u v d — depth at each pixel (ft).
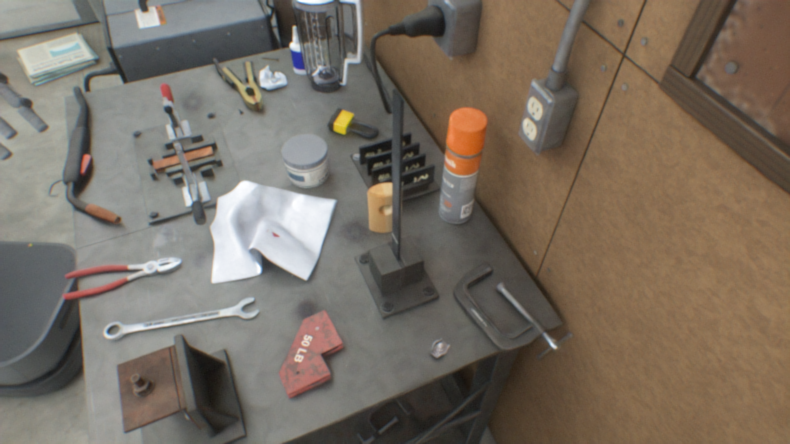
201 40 4.951
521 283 3.147
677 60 1.822
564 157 2.708
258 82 4.362
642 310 2.513
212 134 3.822
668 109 2.003
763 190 1.749
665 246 2.241
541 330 2.879
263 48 5.262
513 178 3.266
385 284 2.967
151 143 3.846
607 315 2.791
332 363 2.817
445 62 3.646
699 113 1.804
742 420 2.150
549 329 2.958
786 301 1.799
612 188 2.438
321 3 3.633
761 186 1.751
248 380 2.754
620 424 3.009
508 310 3.030
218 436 2.537
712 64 1.745
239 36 5.072
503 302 3.063
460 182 3.124
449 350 2.870
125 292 3.083
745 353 2.028
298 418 2.633
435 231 3.390
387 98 4.105
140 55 4.824
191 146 3.764
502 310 3.030
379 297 3.038
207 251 3.274
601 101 2.327
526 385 4.089
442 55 3.656
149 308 3.018
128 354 2.840
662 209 2.191
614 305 2.706
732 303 2.010
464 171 3.051
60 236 6.838
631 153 2.255
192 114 4.097
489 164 3.507
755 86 1.635
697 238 2.068
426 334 2.929
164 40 4.813
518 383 4.227
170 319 2.950
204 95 4.246
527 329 2.884
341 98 4.240
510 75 2.938
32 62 8.943
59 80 8.908
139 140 3.865
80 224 3.399
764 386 1.995
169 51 4.904
